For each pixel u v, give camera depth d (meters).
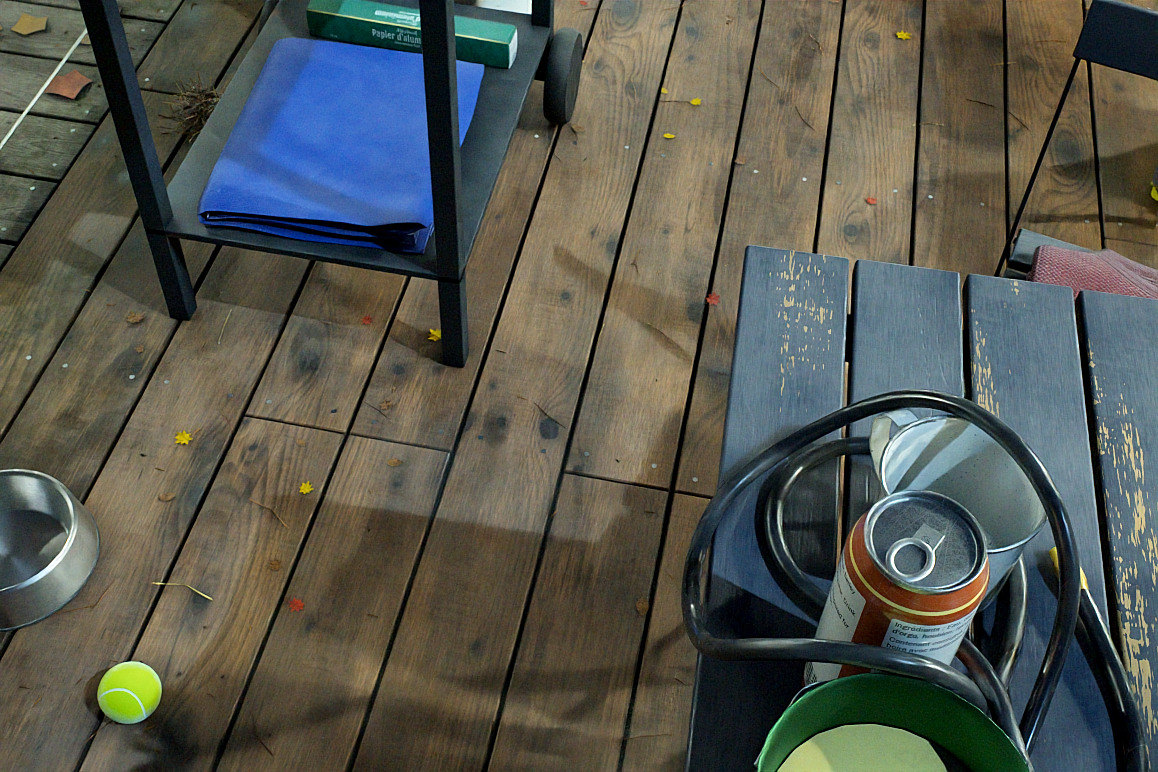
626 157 2.120
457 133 1.541
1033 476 0.713
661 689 1.524
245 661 1.530
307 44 1.938
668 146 2.140
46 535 1.624
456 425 1.761
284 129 1.827
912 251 2.018
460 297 1.721
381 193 1.751
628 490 1.702
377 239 1.726
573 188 2.069
